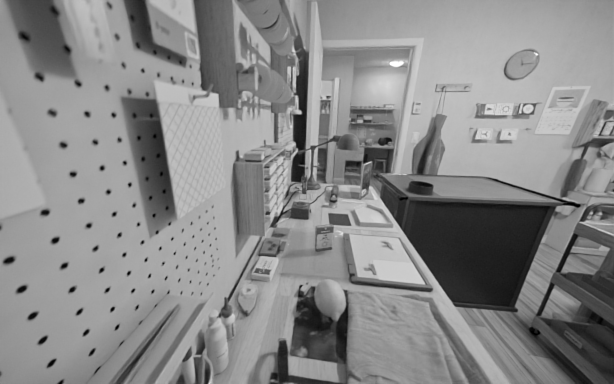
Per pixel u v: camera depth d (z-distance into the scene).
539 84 2.143
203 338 0.493
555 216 2.486
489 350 1.362
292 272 0.700
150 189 0.281
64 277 0.195
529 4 1.986
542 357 1.348
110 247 0.233
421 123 2.357
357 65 4.703
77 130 0.196
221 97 0.424
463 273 1.574
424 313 0.518
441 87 2.222
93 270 0.218
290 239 0.888
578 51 2.046
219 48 0.398
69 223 0.195
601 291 1.220
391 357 0.433
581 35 2.013
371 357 0.430
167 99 0.259
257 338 0.489
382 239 0.886
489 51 2.107
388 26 2.136
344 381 0.416
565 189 2.334
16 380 0.173
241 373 0.424
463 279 1.589
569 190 2.299
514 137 2.251
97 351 0.230
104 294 0.231
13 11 0.159
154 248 0.295
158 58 0.283
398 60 4.239
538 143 2.290
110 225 0.231
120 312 0.251
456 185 1.676
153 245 0.292
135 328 0.273
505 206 1.410
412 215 1.453
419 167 2.483
